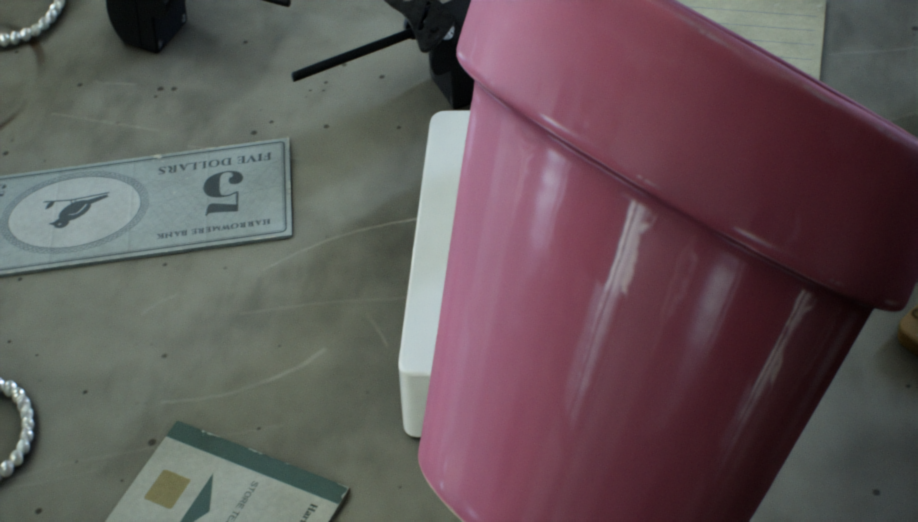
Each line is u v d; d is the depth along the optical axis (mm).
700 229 456
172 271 835
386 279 821
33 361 799
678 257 459
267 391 776
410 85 924
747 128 445
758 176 447
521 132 478
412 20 877
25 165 900
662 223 458
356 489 733
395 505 725
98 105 931
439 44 881
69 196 877
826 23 937
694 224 456
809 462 726
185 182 879
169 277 833
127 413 773
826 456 728
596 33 455
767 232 450
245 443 755
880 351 767
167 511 729
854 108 450
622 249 462
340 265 830
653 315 464
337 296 815
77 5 998
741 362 469
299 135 901
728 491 488
